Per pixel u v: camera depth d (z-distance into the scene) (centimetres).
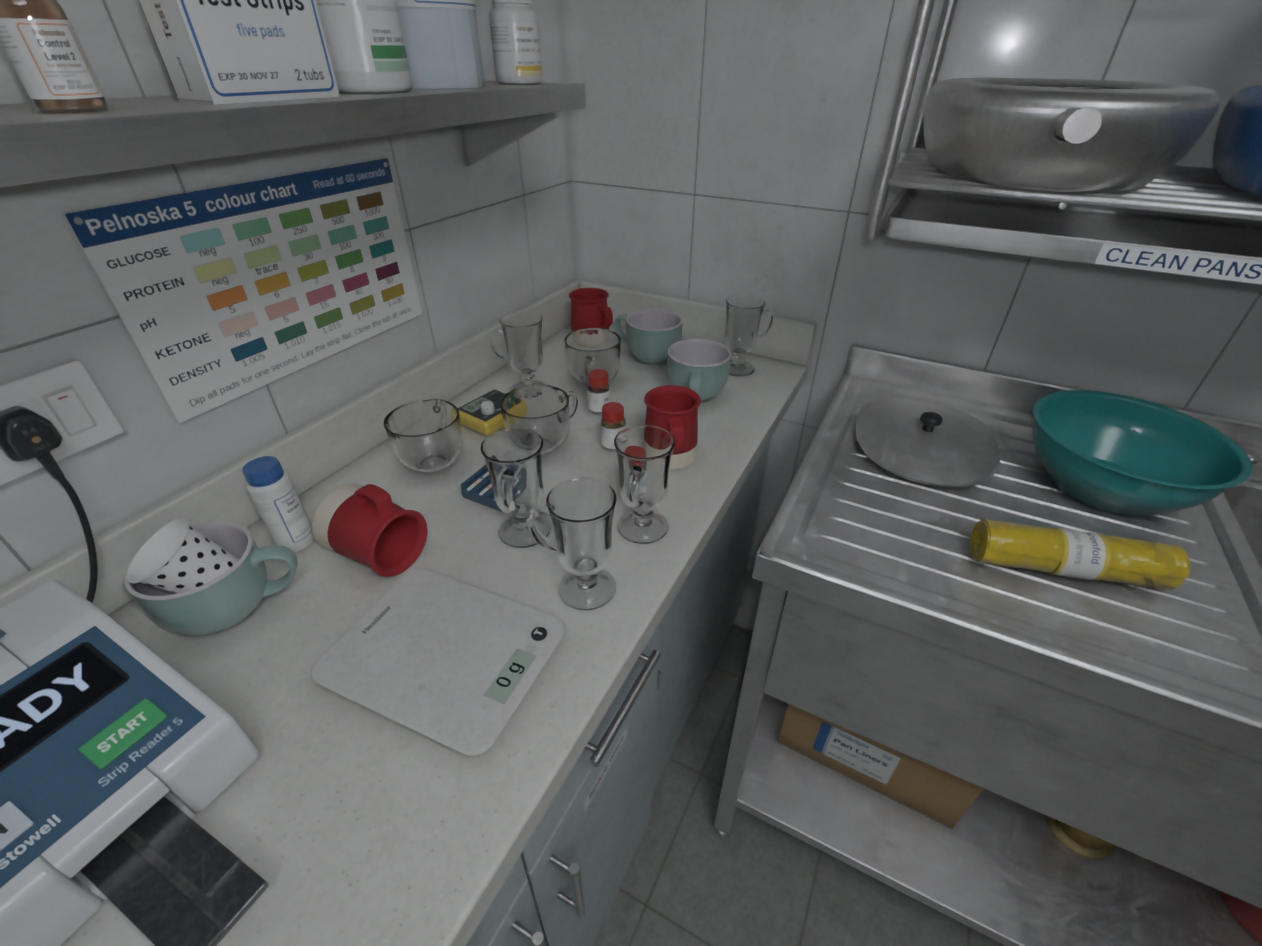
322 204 76.2
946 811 110.5
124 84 55.9
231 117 45.6
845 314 112.2
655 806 134.0
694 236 117.9
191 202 63.1
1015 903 102.8
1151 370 94.4
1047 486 87.9
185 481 71.0
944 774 105.4
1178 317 89.3
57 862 40.2
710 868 123.9
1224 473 79.9
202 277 66.0
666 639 98.3
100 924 42.9
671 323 121.4
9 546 57.9
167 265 62.7
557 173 119.1
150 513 67.0
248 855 46.7
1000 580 72.6
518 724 55.9
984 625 65.9
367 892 44.7
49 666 47.4
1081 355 97.8
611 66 107.9
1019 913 101.7
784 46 94.1
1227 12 71.5
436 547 75.5
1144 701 60.7
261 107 47.3
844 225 104.0
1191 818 66.5
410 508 81.9
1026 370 102.9
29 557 59.5
